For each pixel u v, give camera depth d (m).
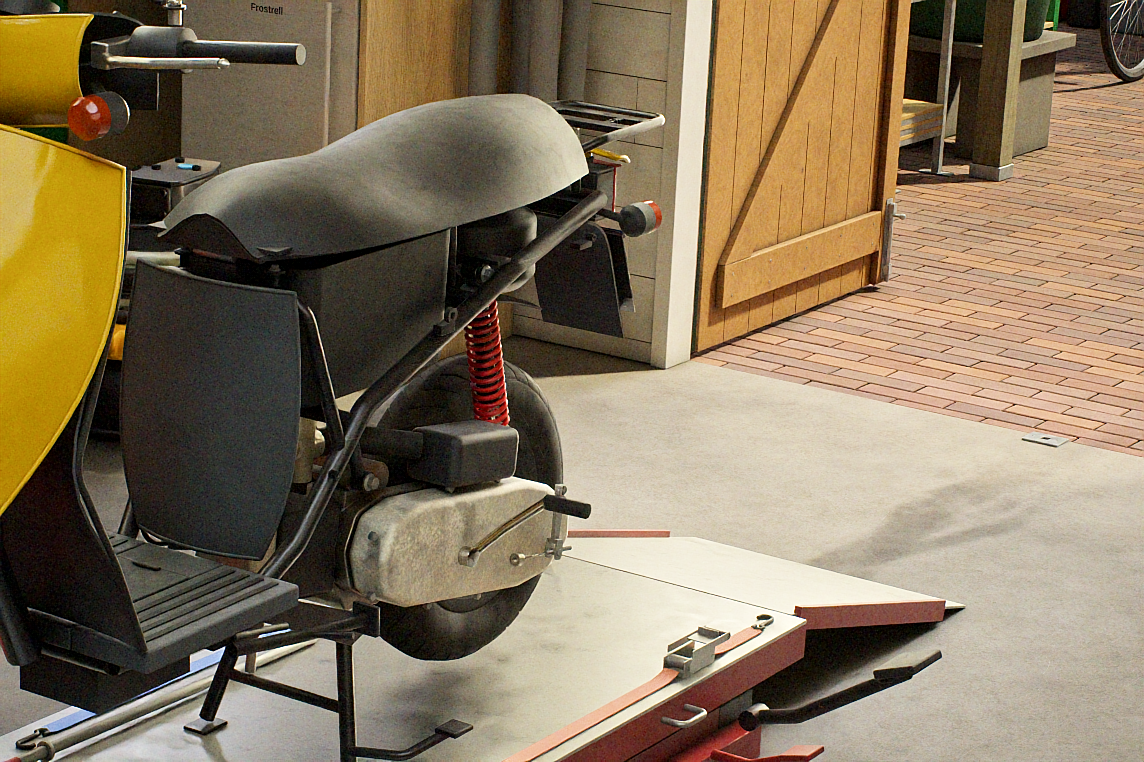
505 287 3.672
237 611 3.257
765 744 4.204
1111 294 7.107
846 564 5.008
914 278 7.168
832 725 4.288
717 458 5.585
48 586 3.200
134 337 3.459
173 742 3.675
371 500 3.596
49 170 2.925
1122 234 7.804
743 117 6.285
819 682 4.456
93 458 5.384
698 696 3.987
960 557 5.076
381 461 3.735
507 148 3.662
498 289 3.656
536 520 3.801
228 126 5.995
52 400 2.906
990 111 8.407
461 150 3.620
